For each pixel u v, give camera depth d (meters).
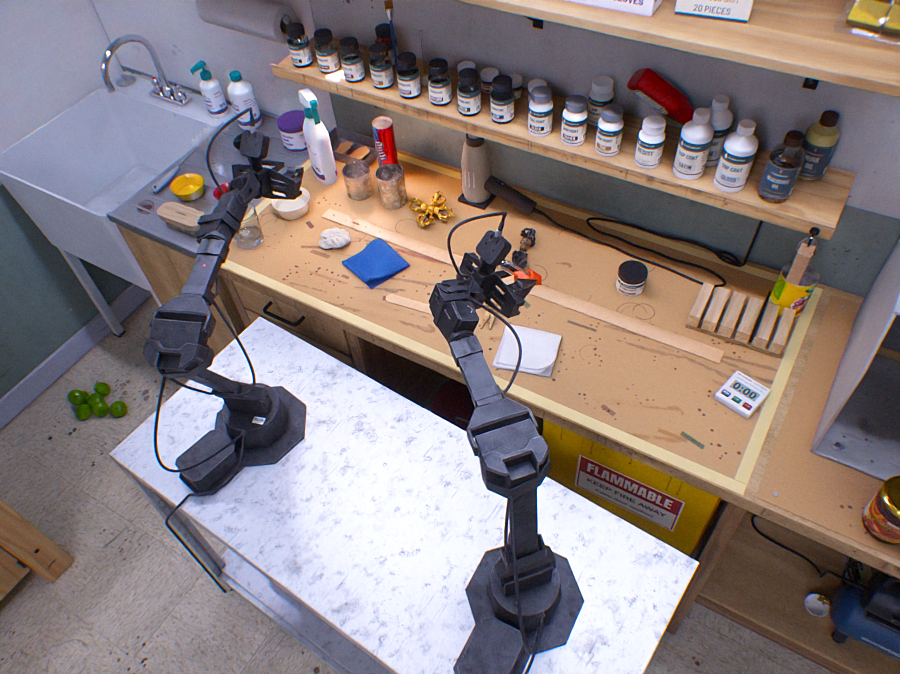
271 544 1.431
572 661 1.257
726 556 1.859
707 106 1.495
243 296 1.950
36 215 2.336
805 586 1.799
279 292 1.750
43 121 2.371
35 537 2.137
